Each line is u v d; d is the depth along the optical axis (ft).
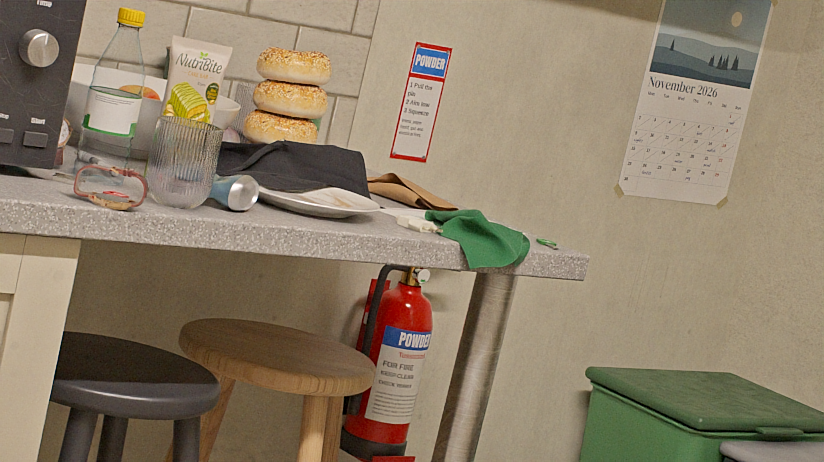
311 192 8.250
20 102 7.031
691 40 11.375
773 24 11.794
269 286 9.927
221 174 8.141
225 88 9.419
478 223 8.094
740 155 11.932
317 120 9.026
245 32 9.400
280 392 10.163
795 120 12.009
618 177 11.312
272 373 8.481
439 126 10.349
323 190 8.289
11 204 6.654
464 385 8.645
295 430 10.298
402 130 10.190
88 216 6.859
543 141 10.856
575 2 10.721
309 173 8.455
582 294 11.391
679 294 11.929
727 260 12.126
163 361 8.179
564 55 10.778
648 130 11.355
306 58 8.542
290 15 9.537
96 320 9.328
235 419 10.025
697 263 11.956
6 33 6.922
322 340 9.285
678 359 12.091
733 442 10.746
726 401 11.191
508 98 10.604
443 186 10.482
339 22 9.735
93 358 7.979
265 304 9.943
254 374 8.487
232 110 8.275
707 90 11.578
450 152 10.447
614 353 11.705
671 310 11.923
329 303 10.207
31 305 6.888
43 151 7.144
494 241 8.116
